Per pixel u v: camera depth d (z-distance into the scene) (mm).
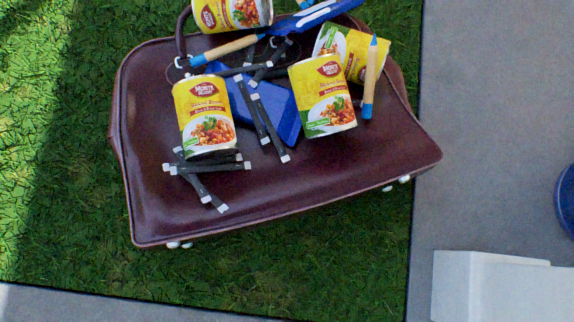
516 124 753
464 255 581
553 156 742
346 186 554
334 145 605
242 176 583
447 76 769
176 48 644
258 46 658
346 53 591
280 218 564
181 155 588
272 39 665
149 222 533
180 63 640
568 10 809
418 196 718
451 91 762
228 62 651
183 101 546
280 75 650
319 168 571
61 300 661
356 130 618
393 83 658
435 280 671
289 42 656
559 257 703
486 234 707
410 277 689
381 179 559
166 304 682
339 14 624
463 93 762
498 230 709
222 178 585
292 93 612
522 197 723
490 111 756
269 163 596
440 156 572
